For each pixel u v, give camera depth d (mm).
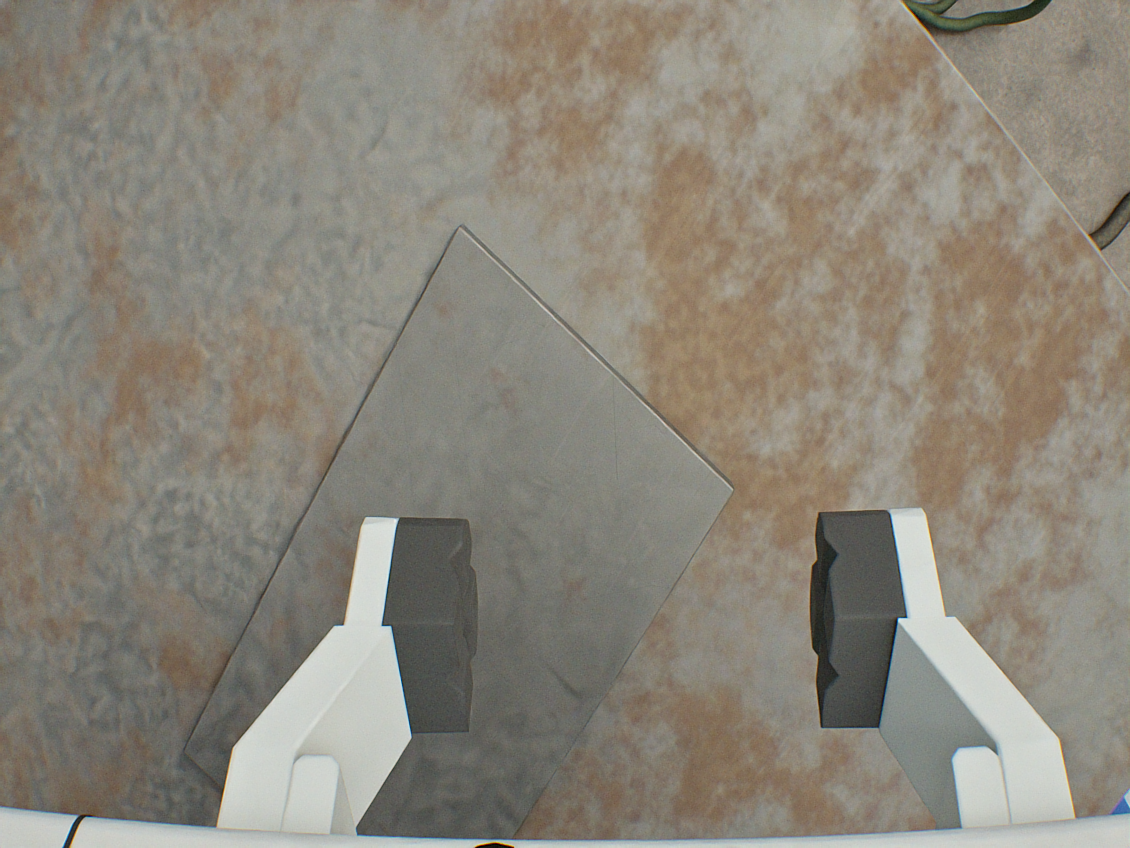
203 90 311
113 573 340
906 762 153
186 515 334
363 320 319
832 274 305
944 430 309
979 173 296
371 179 311
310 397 324
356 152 310
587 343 313
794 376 311
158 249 320
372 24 304
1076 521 310
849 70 295
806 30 294
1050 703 321
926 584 149
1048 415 306
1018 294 301
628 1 297
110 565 339
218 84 310
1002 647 319
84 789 355
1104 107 1088
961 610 318
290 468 328
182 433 329
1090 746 322
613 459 314
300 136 311
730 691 328
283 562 328
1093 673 318
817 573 166
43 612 345
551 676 327
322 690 144
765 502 317
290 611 331
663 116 301
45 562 342
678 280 309
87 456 334
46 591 343
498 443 316
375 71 306
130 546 338
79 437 333
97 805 356
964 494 312
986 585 316
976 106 293
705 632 326
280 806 133
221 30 307
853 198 301
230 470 330
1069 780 324
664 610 326
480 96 305
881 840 119
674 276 309
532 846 121
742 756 332
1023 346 303
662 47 298
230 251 318
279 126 311
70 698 349
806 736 329
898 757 155
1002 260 300
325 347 321
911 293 304
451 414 316
